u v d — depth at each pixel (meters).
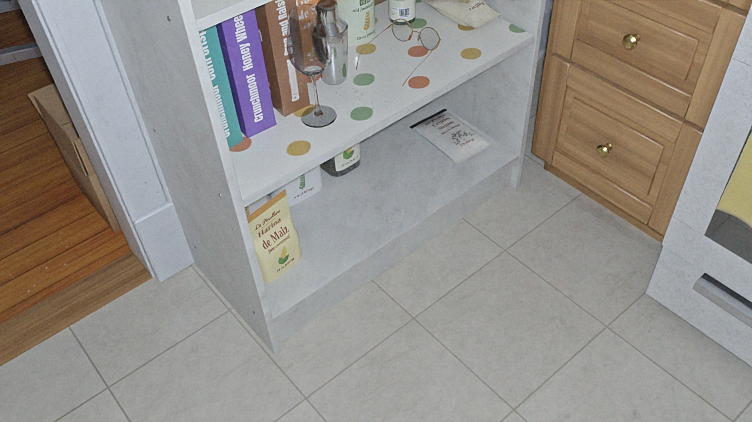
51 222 1.849
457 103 1.880
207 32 1.137
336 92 1.413
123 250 1.768
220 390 1.476
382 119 1.346
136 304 1.646
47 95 1.831
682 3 1.251
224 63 1.193
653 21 1.320
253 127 1.315
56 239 1.805
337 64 1.386
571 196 1.839
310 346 1.544
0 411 1.462
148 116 1.352
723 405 1.406
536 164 1.932
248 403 1.452
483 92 1.771
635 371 1.468
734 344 1.419
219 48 1.169
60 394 1.485
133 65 1.252
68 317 1.620
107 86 1.325
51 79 2.322
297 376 1.492
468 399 1.438
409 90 1.408
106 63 1.298
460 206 1.761
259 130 1.328
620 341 1.521
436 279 1.662
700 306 1.440
